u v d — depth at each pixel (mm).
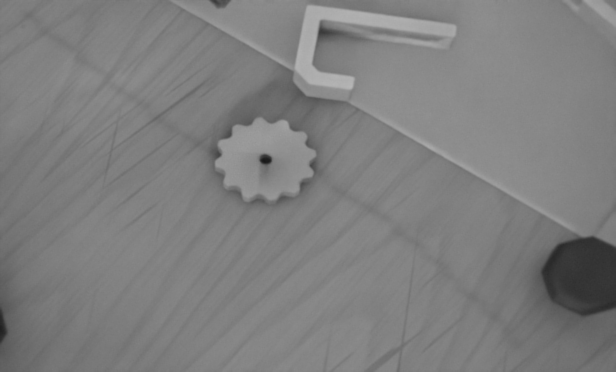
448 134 515
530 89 523
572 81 525
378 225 501
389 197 505
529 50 530
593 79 525
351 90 509
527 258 496
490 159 511
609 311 488
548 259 475
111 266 493
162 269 493
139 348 481
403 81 524
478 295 490
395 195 505
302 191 506
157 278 491
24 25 532
